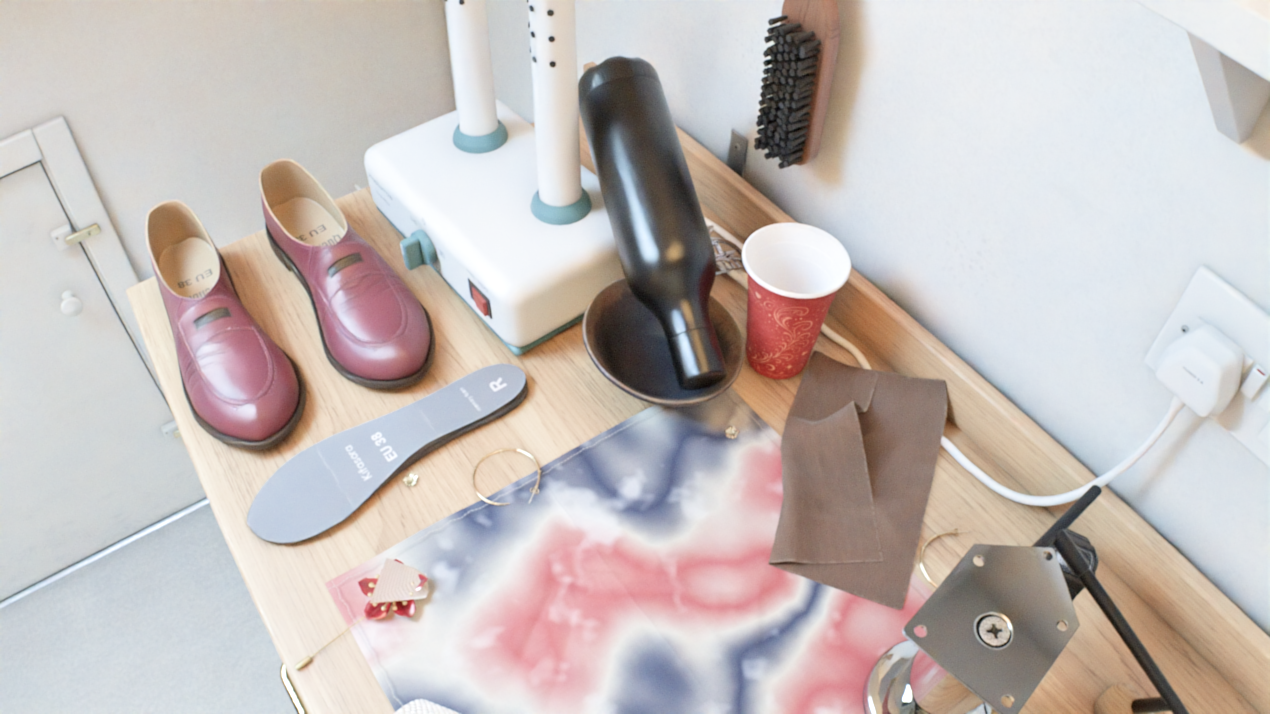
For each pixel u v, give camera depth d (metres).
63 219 1.109
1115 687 0.521
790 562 0.610
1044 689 0.549
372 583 0.582
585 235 0.713
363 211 0.848
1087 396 0.603
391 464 0.646
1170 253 0.500
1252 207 0.441
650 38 0.867
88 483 1.409
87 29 0.975
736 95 0.795
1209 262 0.479
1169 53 0.445
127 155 1.113
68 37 0.966
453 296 0.774
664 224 0.645
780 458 0.669
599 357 0.655
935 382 0.688
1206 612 0.542
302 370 0.715
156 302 0.763
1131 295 0.537
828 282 0.684
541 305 0.696
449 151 0.784
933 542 0.624
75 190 1.081
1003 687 0.430
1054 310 0.597
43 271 1.134
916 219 0.675
